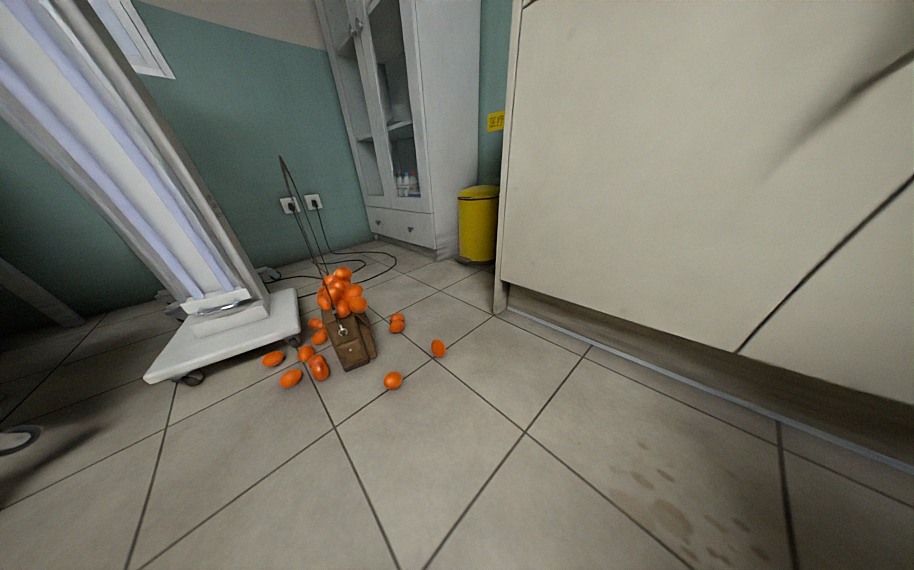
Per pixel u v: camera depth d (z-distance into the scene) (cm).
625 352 61.1
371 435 49.4
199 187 60.9
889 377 33.6
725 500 37.0
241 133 121.6
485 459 43.5
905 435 38.7
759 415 47.2
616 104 40.3
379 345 74.7
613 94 40.1
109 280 111.6
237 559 35.9
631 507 36.6
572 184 49.4
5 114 43.7
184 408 60.5
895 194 29.2
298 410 56.5
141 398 65.1
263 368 70.4
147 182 55.5
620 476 39.9
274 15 117.1
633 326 57.2
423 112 98.6
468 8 96.7
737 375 47.6
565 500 37.7
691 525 34.8
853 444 41.9
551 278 61.4
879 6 26.5
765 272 36.1
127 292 116.0
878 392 34.5
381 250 164.3
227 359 75.6
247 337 66.6
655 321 48.2
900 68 26.7
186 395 64.2
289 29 121.5
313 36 127.8
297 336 75.9
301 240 155.4
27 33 44.5
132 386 69.4
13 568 39.6
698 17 32.5
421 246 145.8
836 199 30.7
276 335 67.7
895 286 30.7
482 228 113.7
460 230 122.5
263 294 78.4
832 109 29.1
